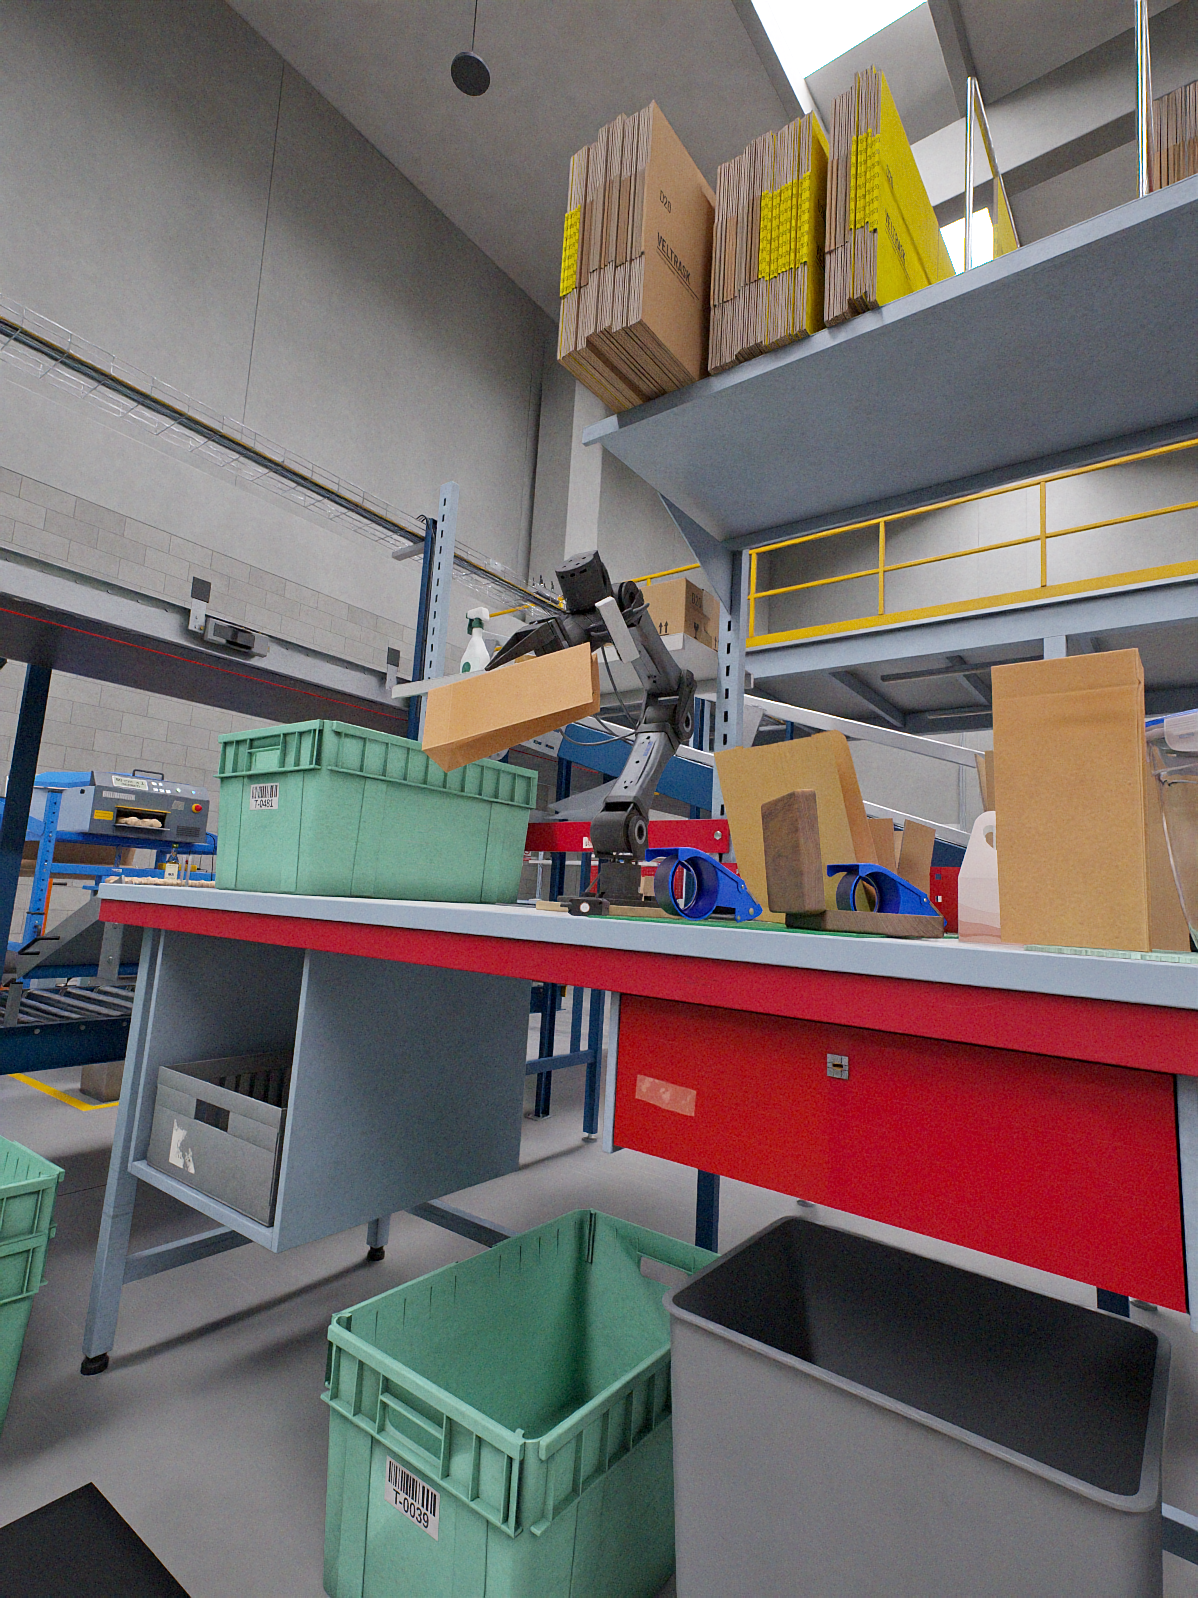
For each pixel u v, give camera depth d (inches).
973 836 31.73
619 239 45.25
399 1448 39.42
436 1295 50.07
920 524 733.34
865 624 303.79
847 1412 28.86
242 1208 49.28
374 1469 40.84
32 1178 56.46
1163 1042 21.94
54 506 272.83
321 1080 48.65
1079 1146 23.64
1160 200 34.55
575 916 35.88
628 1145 32.79
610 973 33.22
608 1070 33.81
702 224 49.38
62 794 180.06
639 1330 57.46
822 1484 29.17
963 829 669.78
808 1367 29.59
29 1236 52.33
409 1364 48.08
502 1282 54.59
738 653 66.43
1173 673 330.21
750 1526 30.61
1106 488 646.51
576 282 46.72
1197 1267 21.68
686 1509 32.22
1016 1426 36.53
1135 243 37.19
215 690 110.33
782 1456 30.11
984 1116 25.21
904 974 25.96
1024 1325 37.02
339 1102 49.60
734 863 63.29
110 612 85.11
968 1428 37.57
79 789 174.76
